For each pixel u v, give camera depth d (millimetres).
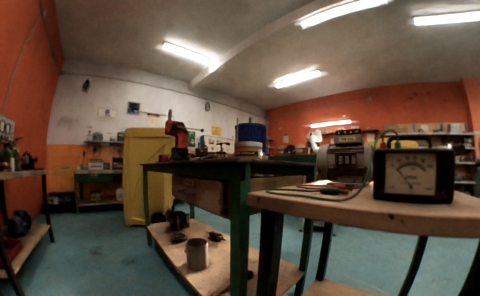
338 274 961
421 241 364
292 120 5158
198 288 655
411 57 1589
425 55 1309
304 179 1882
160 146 1939
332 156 503
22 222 588
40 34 651
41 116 1456
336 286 625
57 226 1321
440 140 1930
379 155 232
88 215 1979
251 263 896
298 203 268
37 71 959
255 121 5595
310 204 252
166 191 2235
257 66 3148
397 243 1171
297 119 5017
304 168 813
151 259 1186
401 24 1054
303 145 4851
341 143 494
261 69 3259
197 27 1987
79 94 2177
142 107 3127
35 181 1403
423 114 2240
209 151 4132
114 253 1156
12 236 473
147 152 1905
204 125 4234
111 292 694
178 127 1452
